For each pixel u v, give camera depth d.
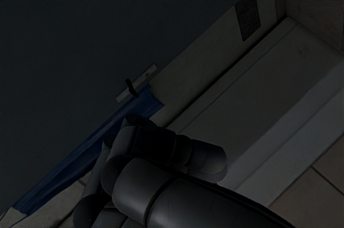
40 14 1.560
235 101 2.906
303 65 2.888
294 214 0.691
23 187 2.061
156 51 2.059
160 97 2.759
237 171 0.732
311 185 0.701
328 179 0.699
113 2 1.728
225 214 0.157
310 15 2.838
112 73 1.966
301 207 0.692
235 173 0.732
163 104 2.701
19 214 2.599
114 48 1.881
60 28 1.648
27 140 1.893
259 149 0.737
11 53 1.583
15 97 1.714
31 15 1.540
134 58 1.995
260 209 0.160
